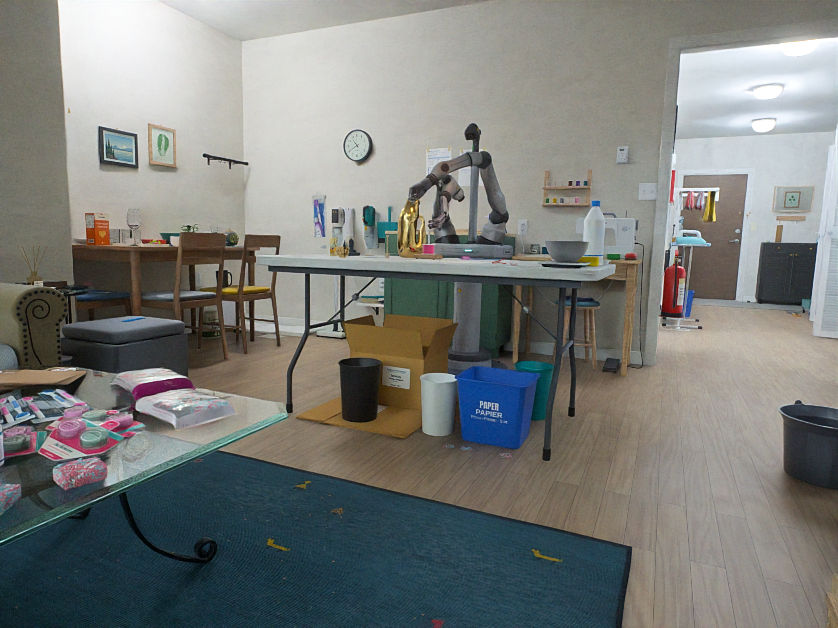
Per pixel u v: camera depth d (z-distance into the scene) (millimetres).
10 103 2702
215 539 1487
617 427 2514
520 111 4049
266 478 1862
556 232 4033
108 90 3887
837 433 1867
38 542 1452
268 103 4972
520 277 2010
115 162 3954
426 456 2117
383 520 1606
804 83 5860
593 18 3778
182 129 4493
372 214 4565
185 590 1270
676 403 2927
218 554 1417
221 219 4958
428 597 1266
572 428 2484
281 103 4913
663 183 3693
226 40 4852
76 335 2444
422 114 4369
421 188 2859
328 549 1452
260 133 5044
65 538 1474
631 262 3406
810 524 1663
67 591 1256
